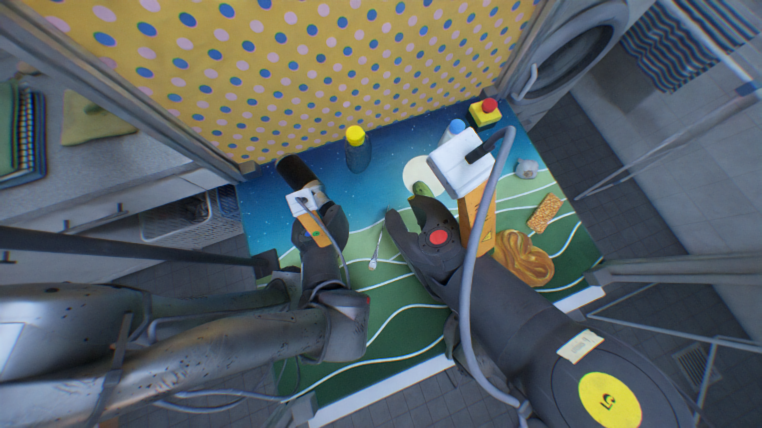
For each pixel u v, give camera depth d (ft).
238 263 1.535
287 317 0.706
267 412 4.103
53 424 0.384
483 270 0.660
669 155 4.787
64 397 0.392
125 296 0.525
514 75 2.195
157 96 1.319
